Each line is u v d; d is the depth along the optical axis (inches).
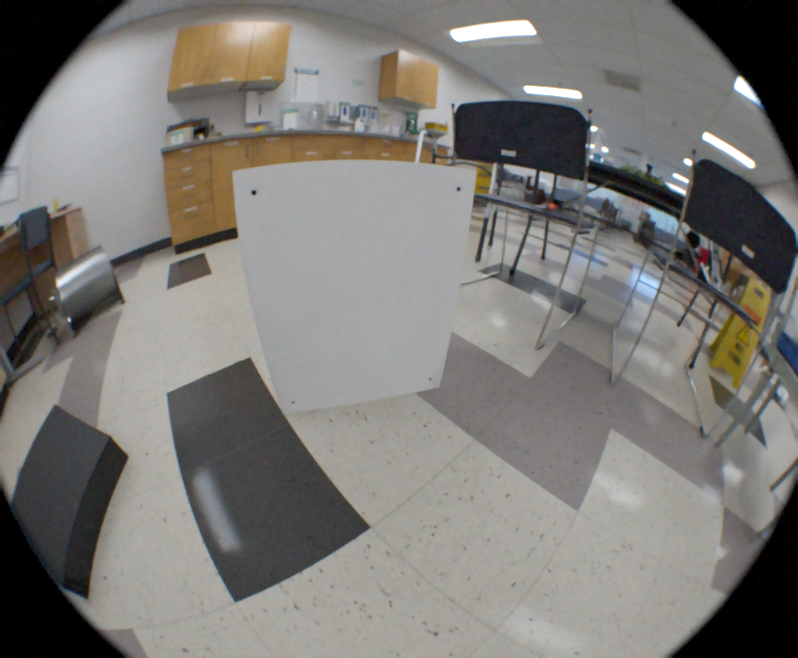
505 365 31.39
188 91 44.91
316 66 74.27
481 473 19.56
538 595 10.13
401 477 19.25
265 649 6.08
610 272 74.64
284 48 53.70
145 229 64.75
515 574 11.97
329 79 81.86
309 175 13.73
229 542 12.43
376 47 82.38
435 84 102.73
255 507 15.42
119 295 40.35
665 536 10.09
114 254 58.05
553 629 7.30
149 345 29.07
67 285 23.71
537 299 48.15
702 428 18.62
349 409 24.82
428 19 64.74
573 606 8.46
